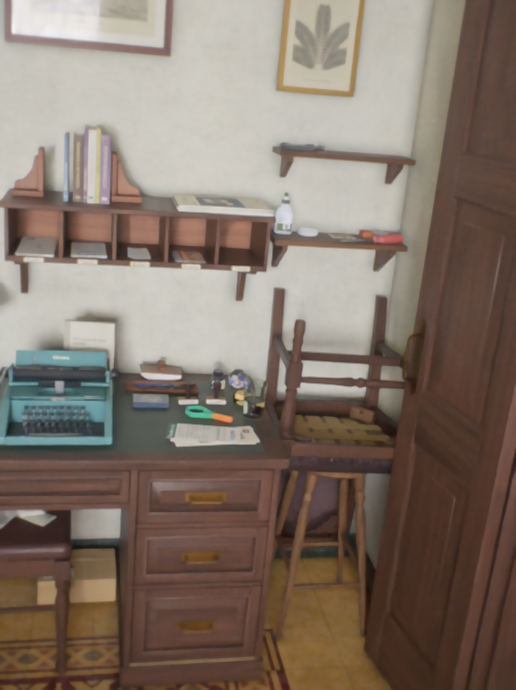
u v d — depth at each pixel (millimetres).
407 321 2659
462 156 2028
